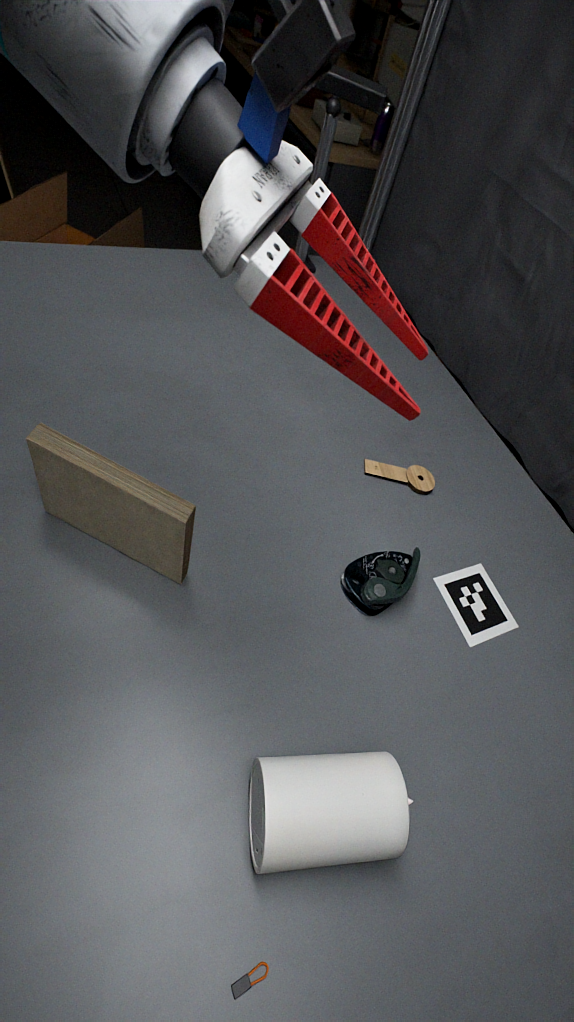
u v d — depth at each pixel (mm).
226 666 491
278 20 226
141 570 525
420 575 632
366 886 415
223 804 421
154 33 220
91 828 385
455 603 622
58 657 451
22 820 376
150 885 375
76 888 362
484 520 729
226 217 233
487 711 546
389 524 669
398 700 523
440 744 508
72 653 457
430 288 972
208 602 526
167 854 389
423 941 404
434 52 856
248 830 415
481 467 803
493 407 875
